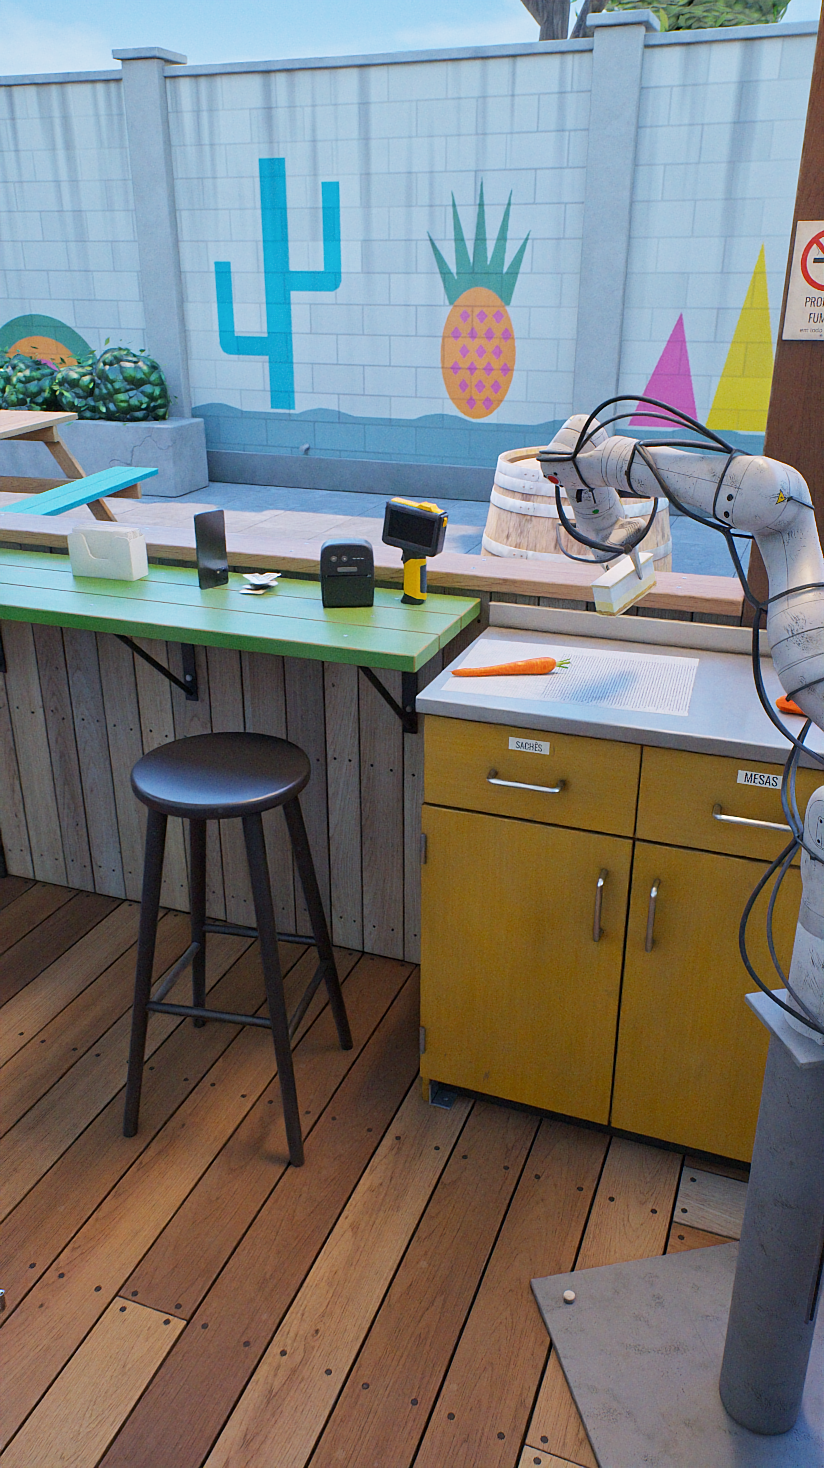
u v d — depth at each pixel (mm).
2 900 3012
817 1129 1418
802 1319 1551
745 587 1394
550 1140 2189
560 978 2034
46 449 8307
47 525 2690
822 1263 1449
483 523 7289
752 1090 1975
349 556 2187
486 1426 1661
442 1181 2093
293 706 2573
